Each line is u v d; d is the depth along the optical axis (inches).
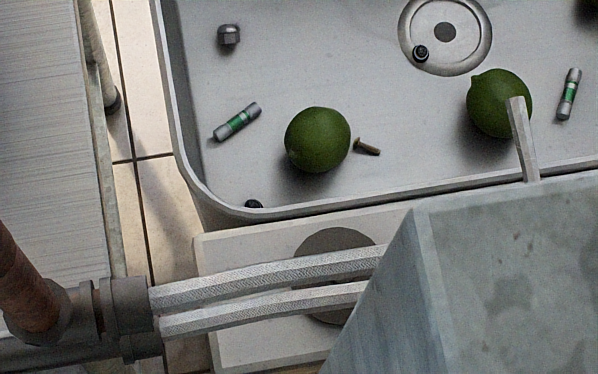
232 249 30.43
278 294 24.37
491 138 44.67
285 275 21.20
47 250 29.42
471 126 44.78
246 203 43.37
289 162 44.06
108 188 58.20
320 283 29.82
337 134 42.09
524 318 4.51
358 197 30.97
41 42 31.10
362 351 6.61
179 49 43.27
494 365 4.45
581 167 31.53
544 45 45.92
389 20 45.97
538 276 4.56
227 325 24.17
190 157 35.20
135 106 67.51
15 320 19.09
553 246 4.60
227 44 45.39
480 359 4.46
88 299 20.56
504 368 4.45
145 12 69.29
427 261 4.58
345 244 30.18
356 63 45.37
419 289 4.65
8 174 29.97
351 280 29.14
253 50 45.36
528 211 4.64
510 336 4.49
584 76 45.59
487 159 44.41
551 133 44.83
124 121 67.21
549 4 46.46
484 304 4.52
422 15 46.06
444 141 44.55
